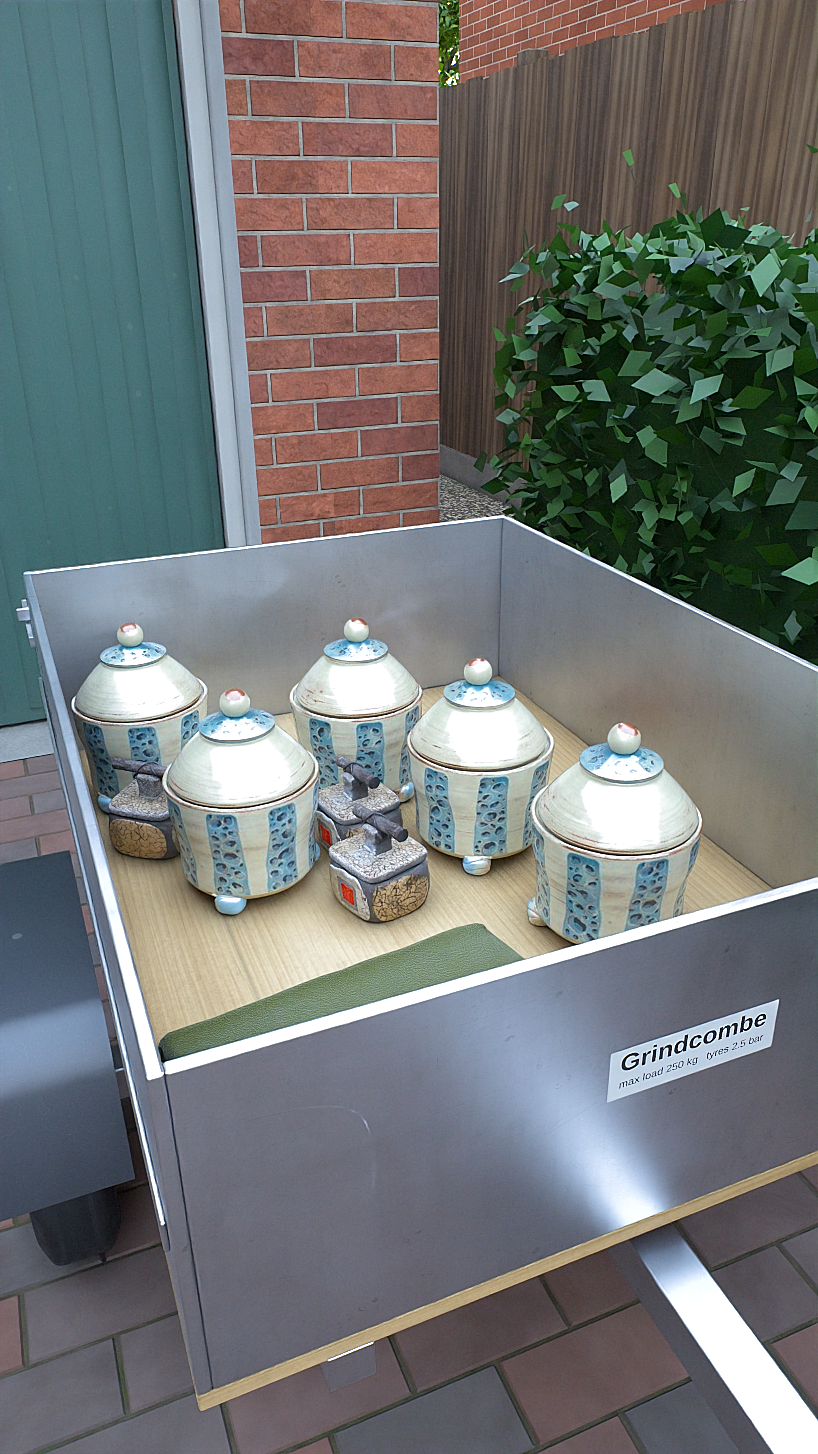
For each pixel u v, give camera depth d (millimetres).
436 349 2627
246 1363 774
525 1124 787
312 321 2484
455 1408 1167
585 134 3918
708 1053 839
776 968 829
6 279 2385
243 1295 743
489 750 1314
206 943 1259
